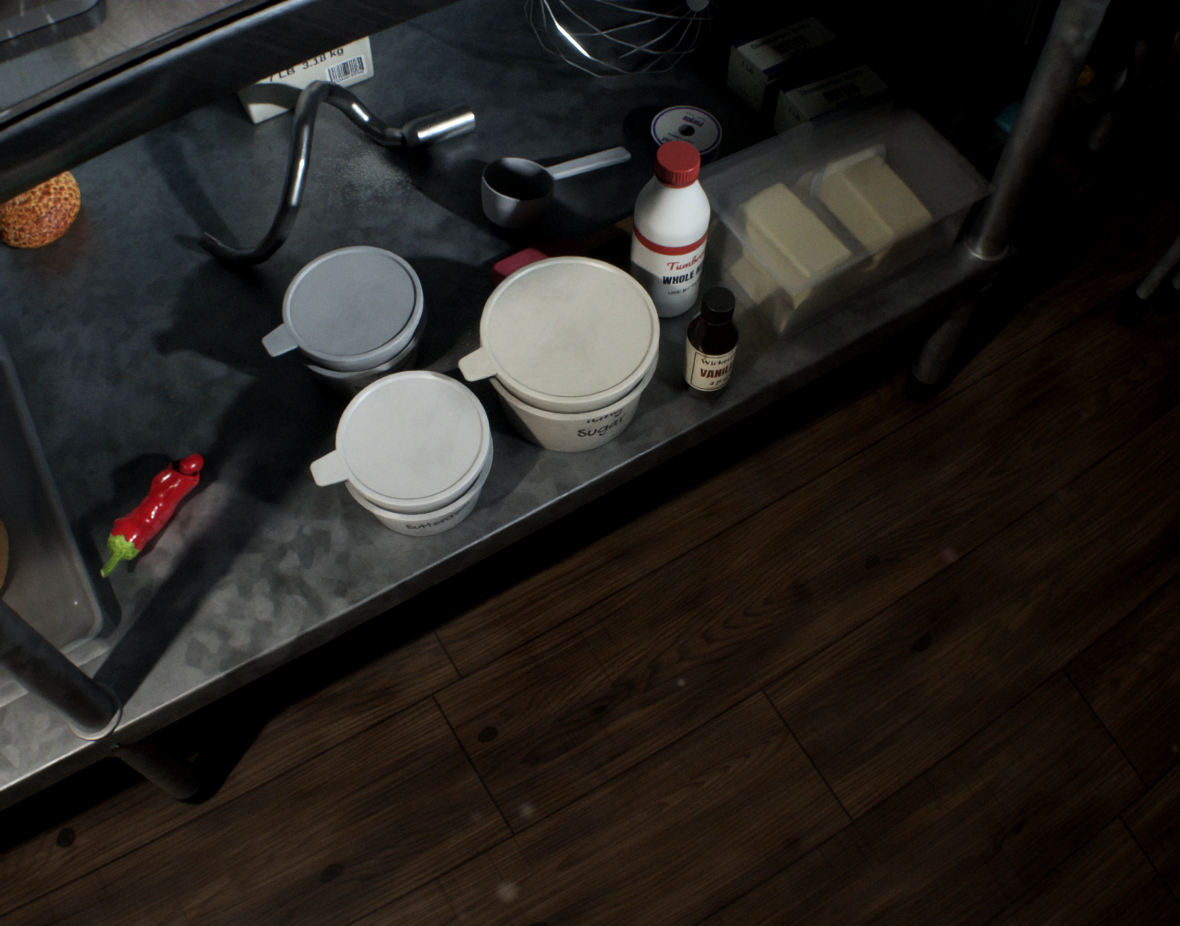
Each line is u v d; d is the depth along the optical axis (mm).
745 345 1080
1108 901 1088
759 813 1155
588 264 997
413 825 1151
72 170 1210
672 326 1091
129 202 1182
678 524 1321
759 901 1108
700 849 1137
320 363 994
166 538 984
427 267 1128
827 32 1215
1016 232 1541
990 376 1420
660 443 1029
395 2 439
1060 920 1082
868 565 1293
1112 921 1077
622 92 1251
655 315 968
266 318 1100
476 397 953
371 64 1250
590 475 1013
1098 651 1233
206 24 402
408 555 976
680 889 1117
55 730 895
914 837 1136
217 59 413
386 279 1016
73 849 1128
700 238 1004
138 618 946
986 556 1296
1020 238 1535
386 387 960
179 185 1192
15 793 882
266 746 1192
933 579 1283
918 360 1337
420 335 1014
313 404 1051
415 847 1140
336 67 1232
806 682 1225
